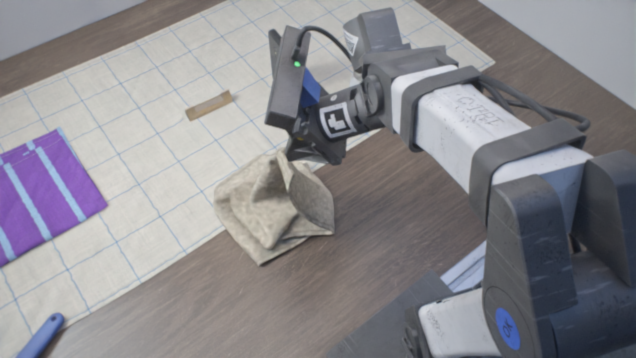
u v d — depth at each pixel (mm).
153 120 936
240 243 790
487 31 1085
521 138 326
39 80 988
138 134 917
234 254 791
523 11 1059
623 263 295
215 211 814
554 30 1022
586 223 318
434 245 804
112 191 850
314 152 634
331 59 1030
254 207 789
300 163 857
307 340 719
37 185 849
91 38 1056
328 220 792
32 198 835
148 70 1006
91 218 821
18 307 739
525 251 278
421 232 816
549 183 306
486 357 655
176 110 948
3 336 716
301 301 750
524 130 332
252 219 798
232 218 813
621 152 304
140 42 1050
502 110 375
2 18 963
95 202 831
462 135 360
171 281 765
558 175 305
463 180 374
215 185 859
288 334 723
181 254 788
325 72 1010
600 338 294
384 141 918
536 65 1030
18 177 857
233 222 808
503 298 312
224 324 730
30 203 830
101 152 894
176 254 788
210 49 1042
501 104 407
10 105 951
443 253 796
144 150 898
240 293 756
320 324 732
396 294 758
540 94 986
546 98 981
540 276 281
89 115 940
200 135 918
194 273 773
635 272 294
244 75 1002
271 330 726
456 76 420
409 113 421
